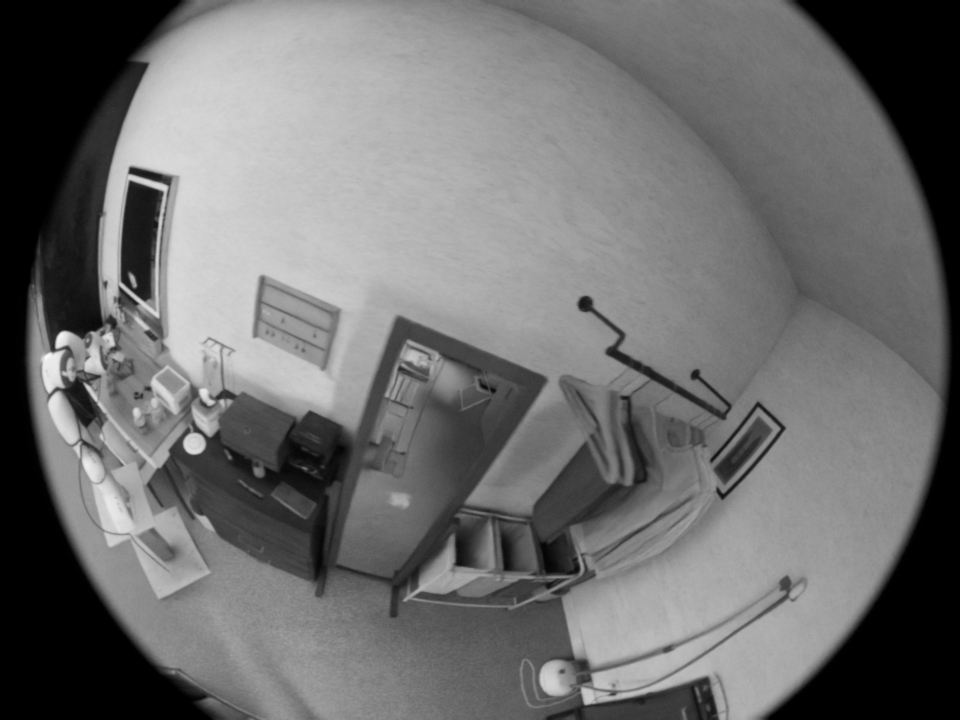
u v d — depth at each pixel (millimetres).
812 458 613
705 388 1083
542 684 847
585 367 965
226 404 798
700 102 445
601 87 551
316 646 682
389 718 437
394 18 399
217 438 693
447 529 901
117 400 461
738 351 1010
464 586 1203
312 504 745
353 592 1097
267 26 279
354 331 841
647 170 672
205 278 684
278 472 769
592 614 1271
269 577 879
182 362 815
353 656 734
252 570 844
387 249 741
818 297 730
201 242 623
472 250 764
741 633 418
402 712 503
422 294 809
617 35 373
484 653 1029
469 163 654
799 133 237
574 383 842
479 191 692
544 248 774
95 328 492
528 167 668
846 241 331
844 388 539
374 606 1079
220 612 490
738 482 948
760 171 507
